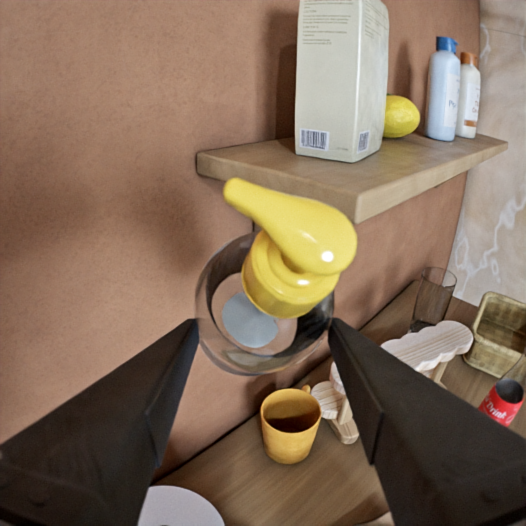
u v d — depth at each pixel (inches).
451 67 16.12
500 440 2.44
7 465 1.97
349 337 5.47
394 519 2.59
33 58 6.76
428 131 18.42
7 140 7.18
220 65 11.28
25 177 7.97
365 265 25.37
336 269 3.63
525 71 30.47
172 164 11.51
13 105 6.92
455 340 19.38
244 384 19.27
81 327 10.86
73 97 8.16
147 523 10.76
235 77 11.94
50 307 9.77
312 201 3.75
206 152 11.78
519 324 26.96
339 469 17.37
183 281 13.66
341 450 18.54
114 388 3.66
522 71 30.76
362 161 11.24
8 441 2.30
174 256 12.94
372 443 3.48
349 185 8.66
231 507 15.17
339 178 9.19
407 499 2.41
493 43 31.84
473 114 20.93
